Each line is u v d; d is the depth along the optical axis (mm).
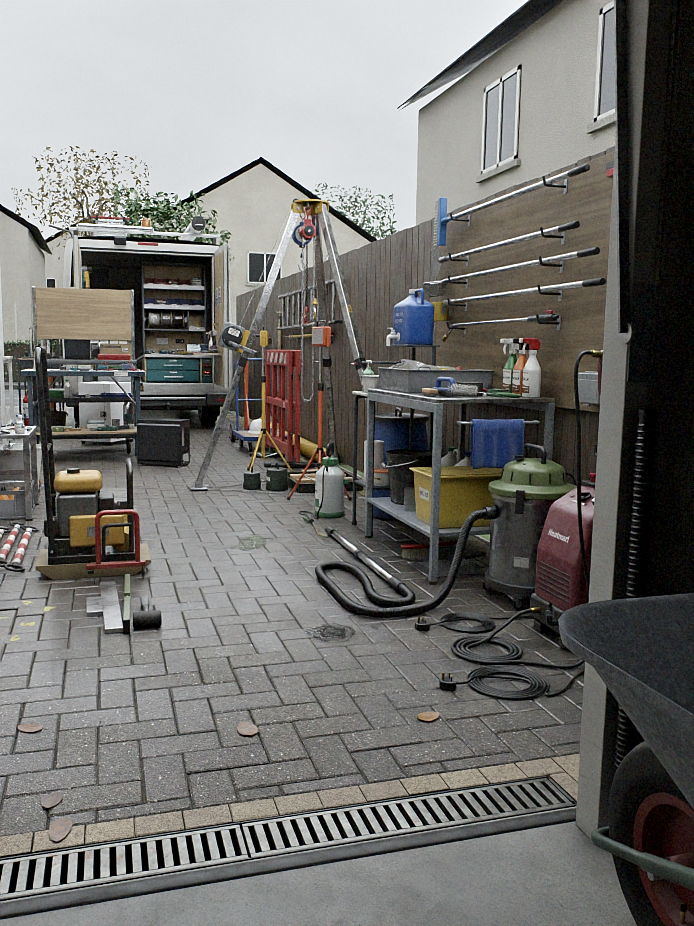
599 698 1601
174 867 1541
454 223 4496
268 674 2475
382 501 4161
